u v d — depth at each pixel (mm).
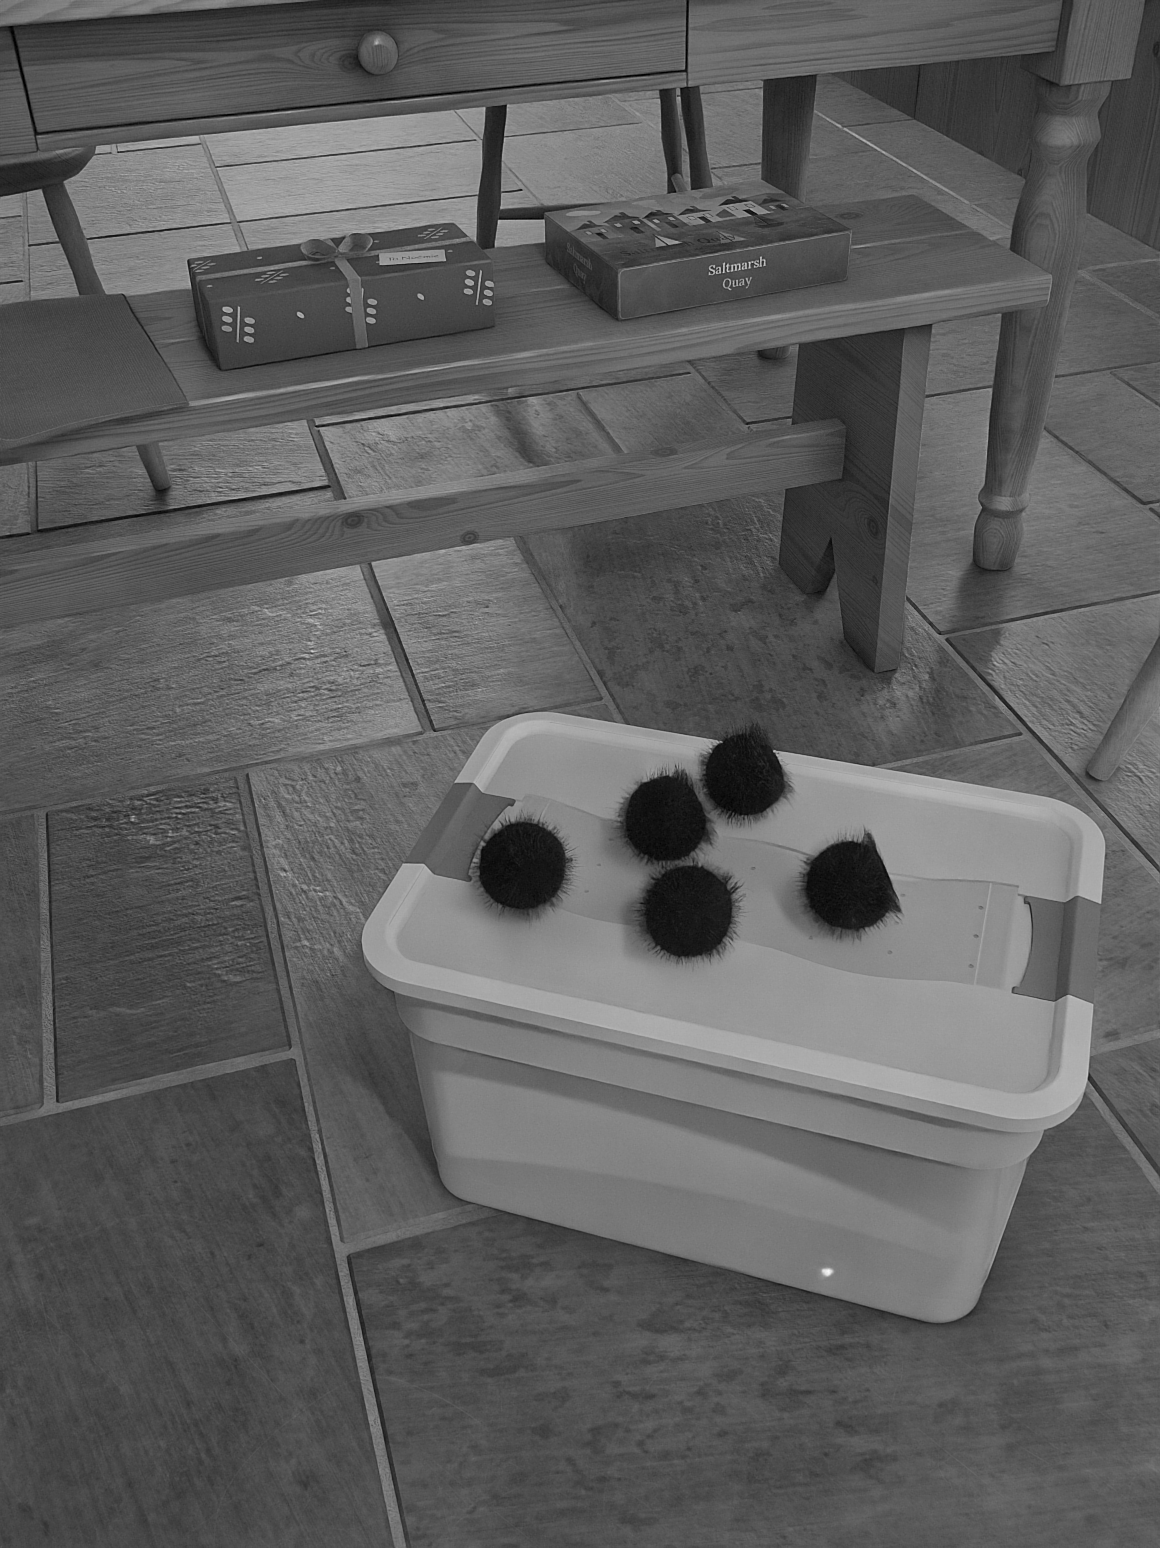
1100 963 1365
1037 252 1664
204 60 1313
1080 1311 1087
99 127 1327
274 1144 1222
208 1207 1174
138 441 1298
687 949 986
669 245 1437
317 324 1349
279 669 1776
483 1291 1110
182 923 1432
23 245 3027
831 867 999
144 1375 1062
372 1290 1113
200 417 1303
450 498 1573
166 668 1783
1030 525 2016
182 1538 971
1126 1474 992
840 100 3778
